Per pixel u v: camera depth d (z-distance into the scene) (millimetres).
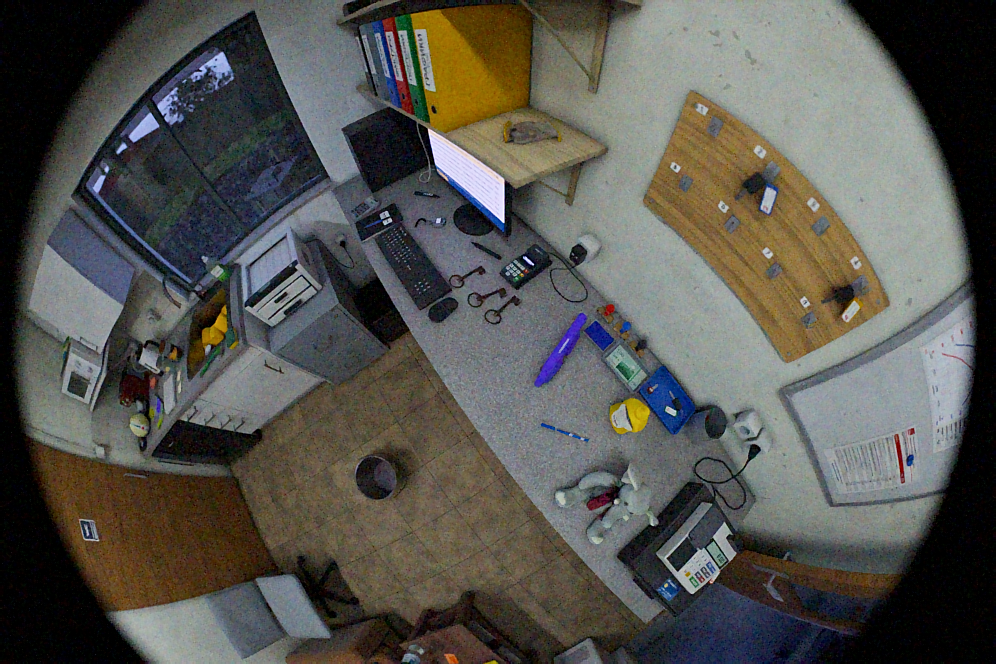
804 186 201
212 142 4079
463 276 982
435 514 1422
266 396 1334
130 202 2574
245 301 965
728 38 146
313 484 1469
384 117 943
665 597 443
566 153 517
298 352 1242
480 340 896
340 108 935
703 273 521
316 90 778
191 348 934
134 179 2308
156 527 416
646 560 513
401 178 1264
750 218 335
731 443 658
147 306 727
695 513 537
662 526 568
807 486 353
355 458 1559
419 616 1098
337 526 1356
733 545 422
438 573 1252
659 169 455
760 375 474
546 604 1136
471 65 440
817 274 246
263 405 1365
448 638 769
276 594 744
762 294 385
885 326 122
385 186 1245
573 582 1196
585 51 378
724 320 525
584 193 717
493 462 1552
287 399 1512
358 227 1114
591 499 628
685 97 301
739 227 367
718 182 355
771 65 122
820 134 126
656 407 780
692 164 380
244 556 944
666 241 572
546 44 428
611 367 827
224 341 921
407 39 377
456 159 846
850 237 155
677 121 352
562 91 516
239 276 1118
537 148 525
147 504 448
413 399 1719
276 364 1228
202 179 700
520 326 911
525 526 1381
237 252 1079
